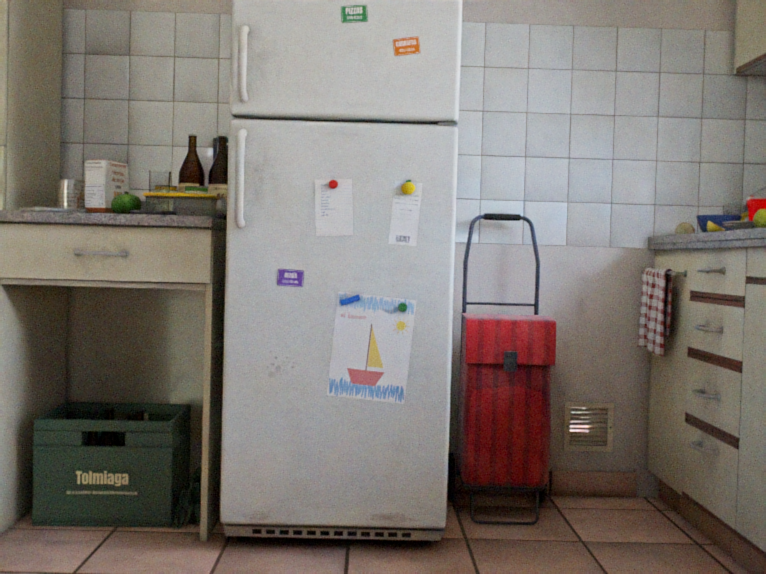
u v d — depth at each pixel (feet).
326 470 7.597
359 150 7.518
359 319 7.560
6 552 7.457
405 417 7.594
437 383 7.590
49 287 8.973
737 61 9.565
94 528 8.168
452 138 7.528
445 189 7.540
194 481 8.862
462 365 9.071
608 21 9.666
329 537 7.748
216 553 7.581
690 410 8.510
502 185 9.695
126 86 9.594
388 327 7.566
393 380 7.580
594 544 8.117
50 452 8.169
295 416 7.578
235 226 7.520
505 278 9.733
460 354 9.440
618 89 9.684
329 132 7.509
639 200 9.725
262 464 7.586
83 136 9.607
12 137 8.278
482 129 9.677
